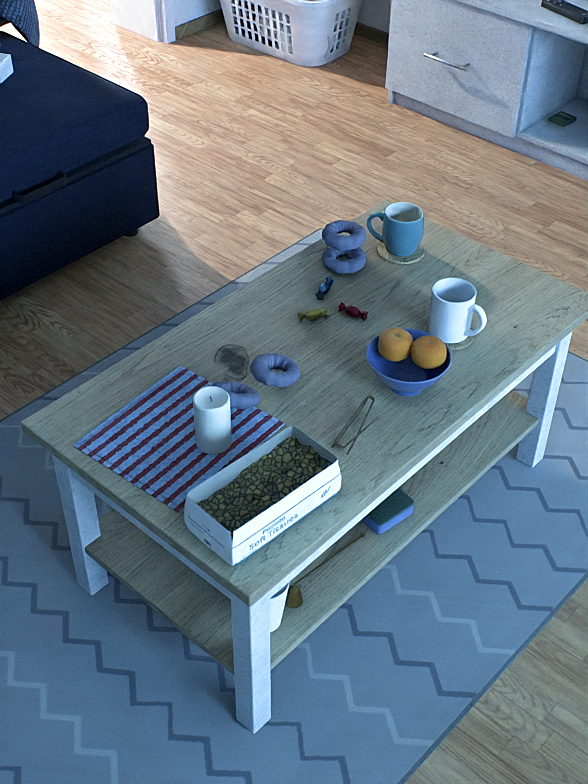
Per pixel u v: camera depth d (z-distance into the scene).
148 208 2.989
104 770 1.806
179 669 1.958
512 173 3.351
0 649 1.988
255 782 1.792
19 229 2.670
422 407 1.846
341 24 3.989
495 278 2.141
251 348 1.965
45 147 2.613
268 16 3.873
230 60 3.964
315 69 3.912
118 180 2.851
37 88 2.794
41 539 2.191
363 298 2.086
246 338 1.987
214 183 3.288
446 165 3.386
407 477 1.868
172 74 3.869
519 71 3.258
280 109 3.668
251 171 3.345
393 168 3.368
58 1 4.379
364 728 1.871
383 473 1.725
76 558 2.037
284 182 3.296
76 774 1.800
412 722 1.880
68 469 1.849
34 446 2.397
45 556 2.157
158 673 1.951
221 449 1.747
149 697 1.913
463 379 1.904
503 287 2.118
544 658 1.990
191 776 1.799
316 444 1.676
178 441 1.773
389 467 1.735
